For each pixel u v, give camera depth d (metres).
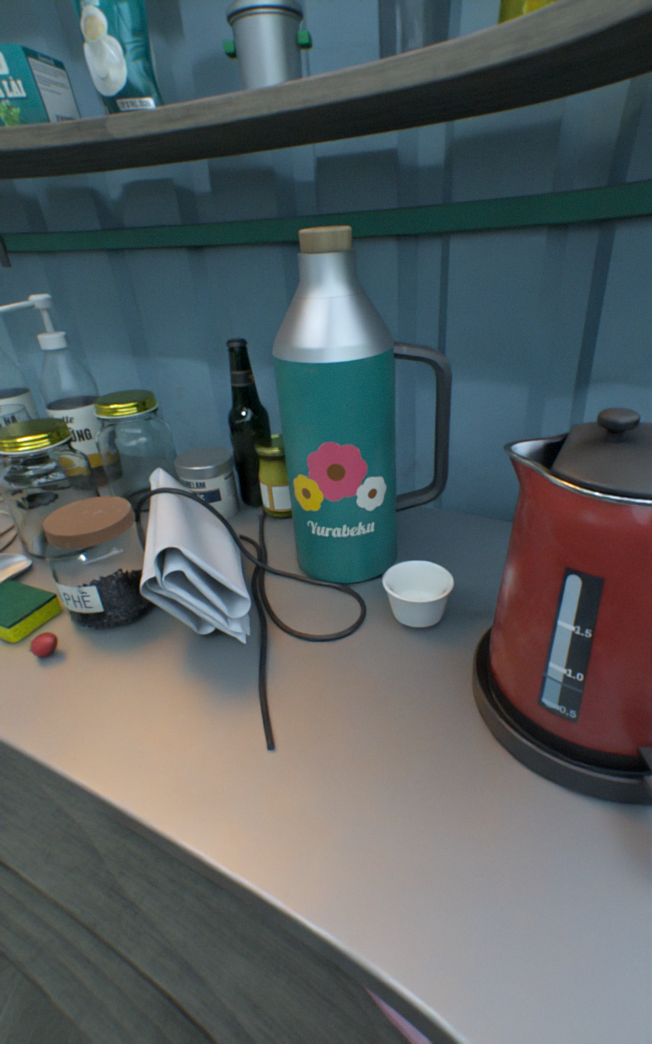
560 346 0.713
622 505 0.314
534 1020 0.292
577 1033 0.290
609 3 0.372
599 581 0.334
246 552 0.637
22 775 0.835
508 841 0.360
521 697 0.403
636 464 0.325
